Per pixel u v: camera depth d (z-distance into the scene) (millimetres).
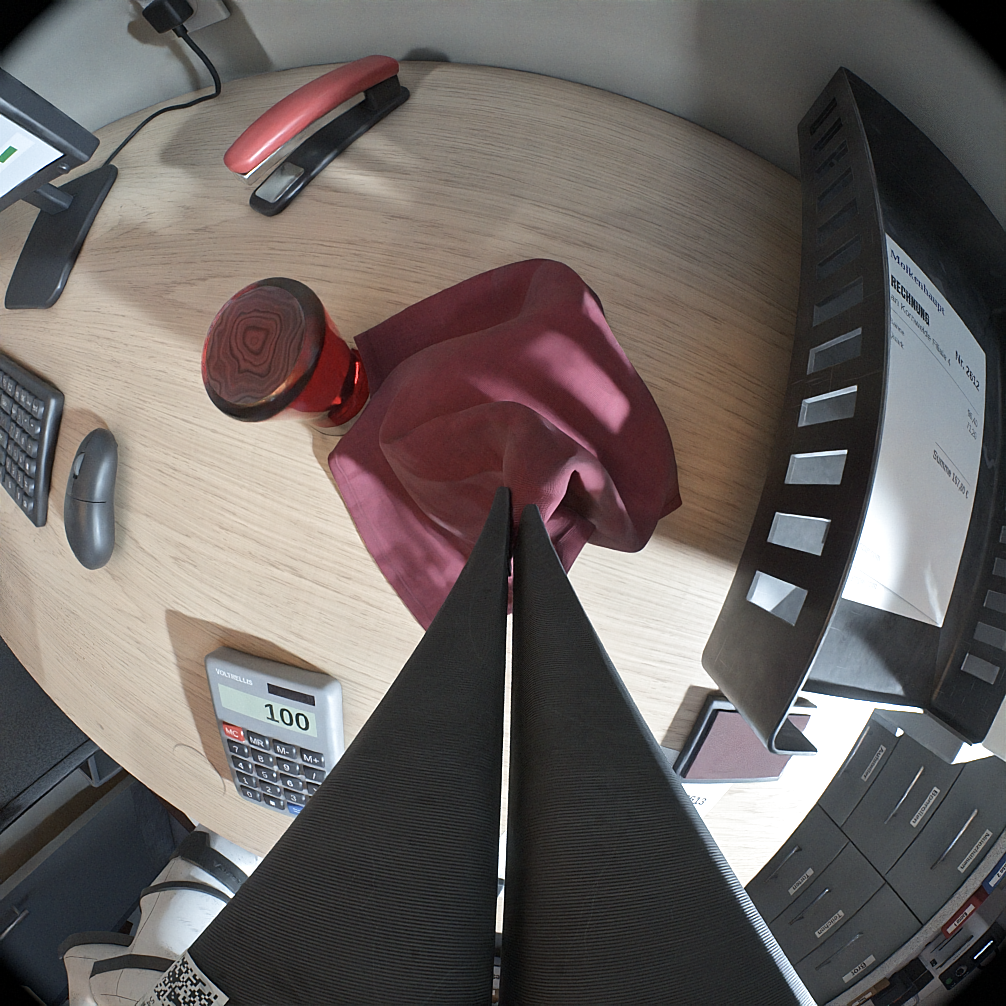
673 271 203
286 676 213
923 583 144
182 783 245
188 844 273
